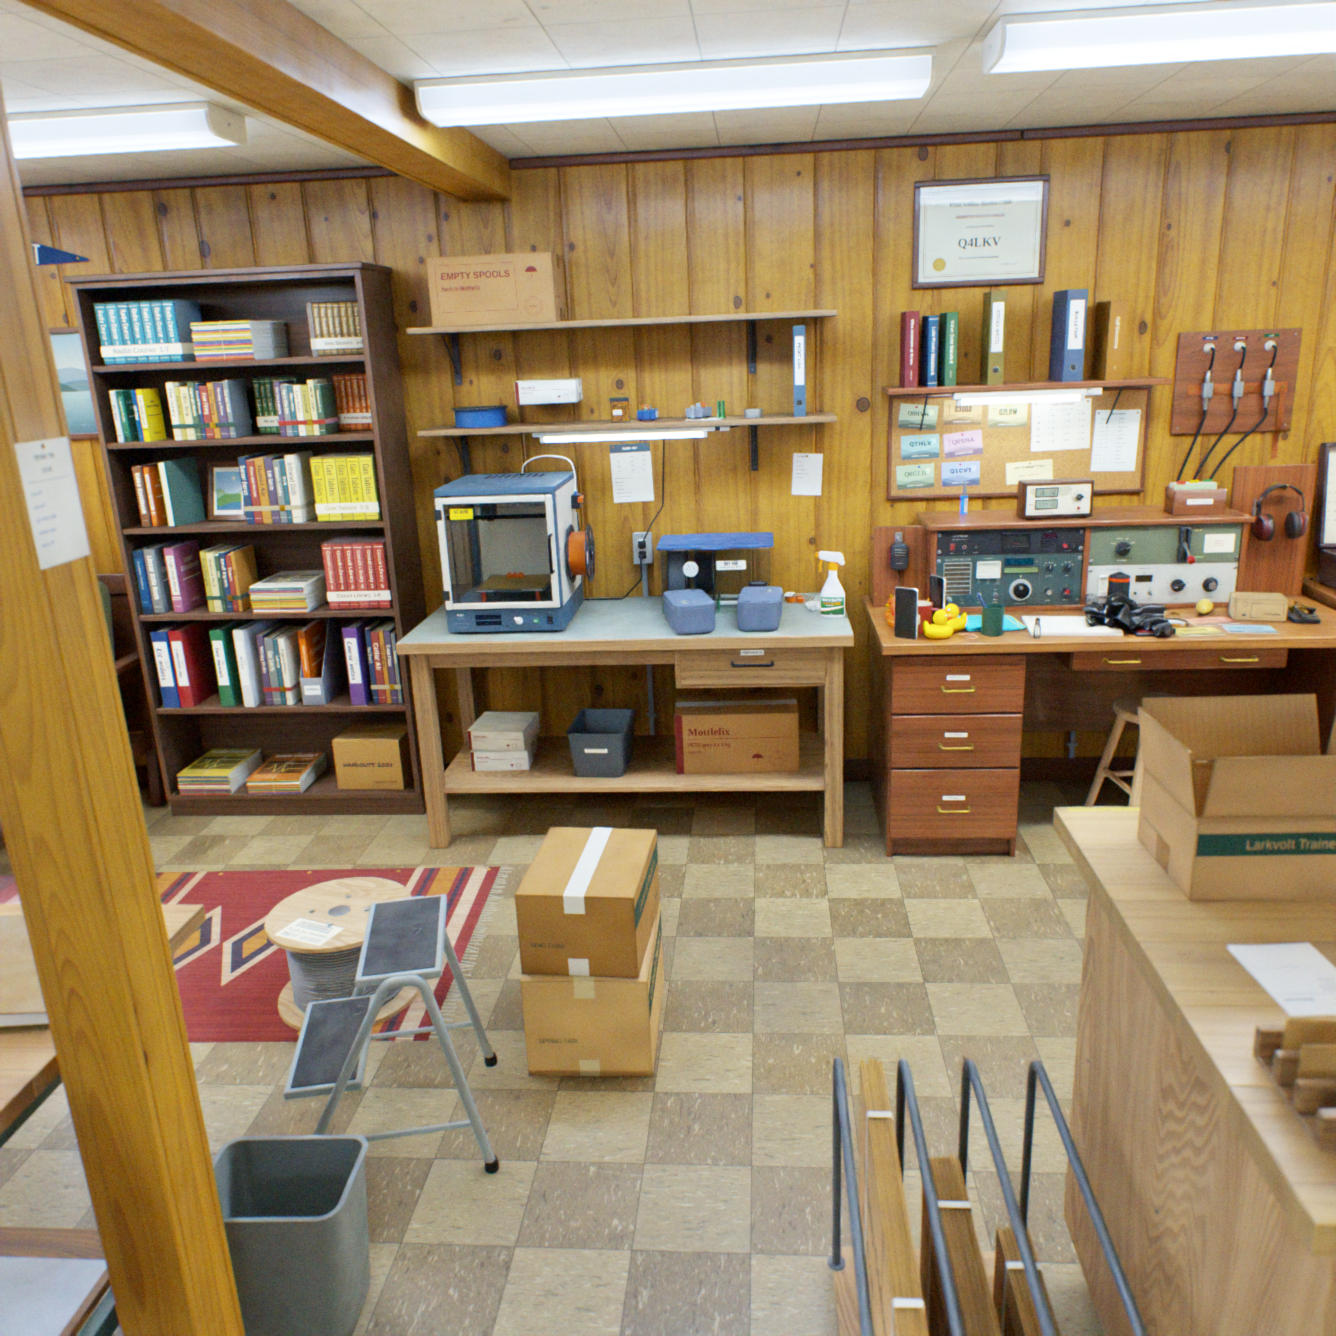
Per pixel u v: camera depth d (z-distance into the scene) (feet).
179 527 12.559
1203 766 5.437
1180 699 5.473
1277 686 12.668
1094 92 9.896
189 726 14.015
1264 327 11.997
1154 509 12.254
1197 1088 4.443
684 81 8.249
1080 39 7.351
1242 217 11.700
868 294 12.217
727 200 12.050
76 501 4.517
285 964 10.200
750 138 11.448
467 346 12.724
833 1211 6.395
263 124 9.765
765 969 9.820
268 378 12.573
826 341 12.397
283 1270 6.055
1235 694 12.969
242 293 12.627
